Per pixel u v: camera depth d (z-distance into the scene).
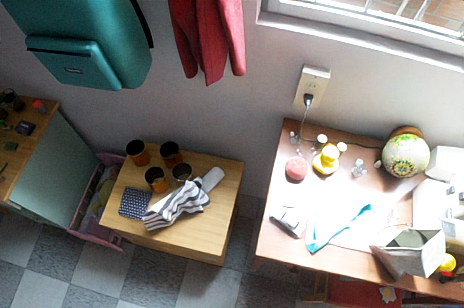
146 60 0.657
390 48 0.567
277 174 0.767
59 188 1.223
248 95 0.814
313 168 0.775
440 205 0.656
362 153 0.794
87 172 1.418
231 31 0.530
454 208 0.569
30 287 1.360
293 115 0.848
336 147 0.759
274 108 0.840
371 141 0.809
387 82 0.637
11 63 0.891
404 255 0.575
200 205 0.984
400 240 0.689
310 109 0.803
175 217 1.020
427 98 0.643
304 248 0.698
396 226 0.719
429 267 0.554
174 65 0.763
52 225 1.477
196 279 1.390
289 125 0.823
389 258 0.628
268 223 0.719
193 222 1.053
